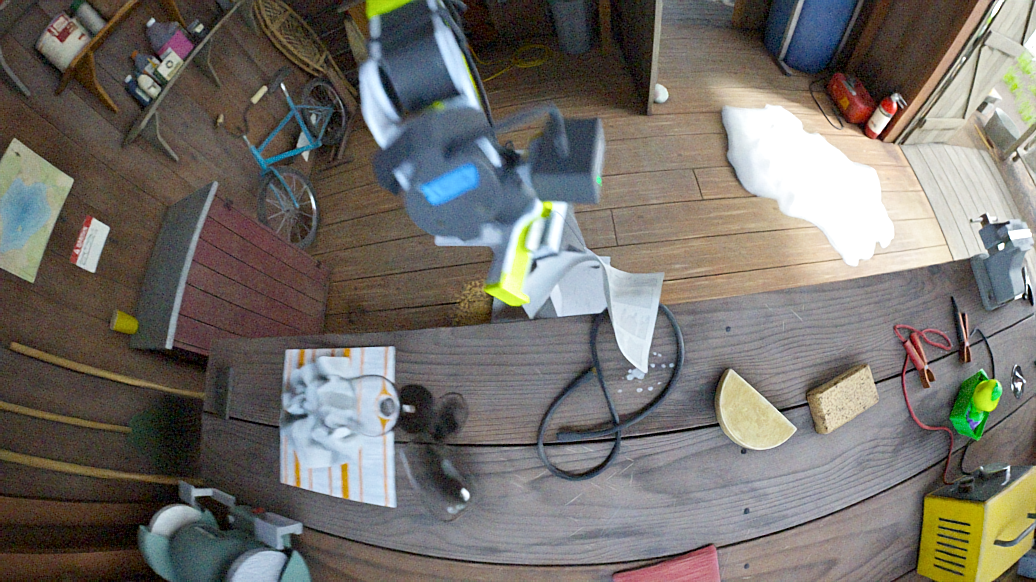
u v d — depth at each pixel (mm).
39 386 376
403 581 404
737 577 329
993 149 1176
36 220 403
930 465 292
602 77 1923
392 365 535
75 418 487
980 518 144
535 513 423
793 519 342
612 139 1729
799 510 344
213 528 353
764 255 1368
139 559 375
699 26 2019
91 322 640
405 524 440
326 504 467
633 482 416
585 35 1923
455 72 214
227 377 589
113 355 722
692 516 381
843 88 1451
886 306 411
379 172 213
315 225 1860
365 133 2135
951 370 331
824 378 404
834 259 1287
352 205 1901
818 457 366
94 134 610
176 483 753
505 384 497
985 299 332
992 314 324
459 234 238
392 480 466
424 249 1686
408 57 204
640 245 1494
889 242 1237
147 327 800
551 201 265
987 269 340
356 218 1862
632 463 426
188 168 1140
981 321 331
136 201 865
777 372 426
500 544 412
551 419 468
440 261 1644
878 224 1259
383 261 1709
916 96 1034
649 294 505
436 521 437
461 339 534
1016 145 921
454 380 512
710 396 437
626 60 1913
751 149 1533
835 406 359
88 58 432
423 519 440
